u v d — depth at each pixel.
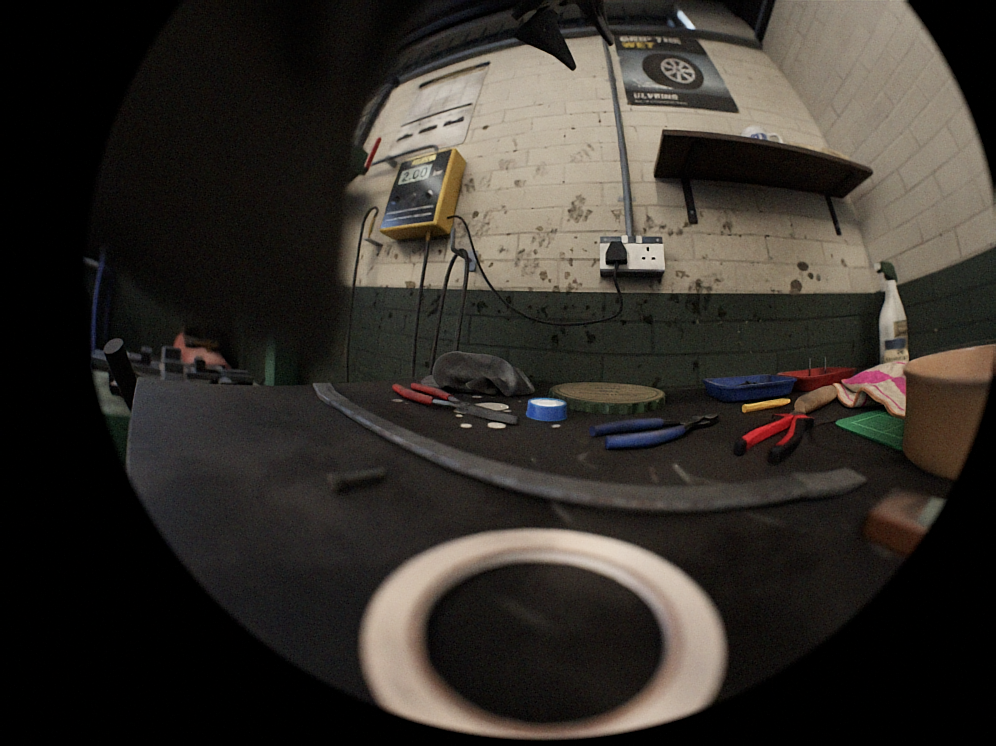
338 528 0.058
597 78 0.784
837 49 0.274
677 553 0.065
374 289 0.767
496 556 0.066
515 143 0.774
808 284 0.472
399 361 0.681
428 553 0.060
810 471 0.089
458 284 0.693
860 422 0.112
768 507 0.075
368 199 0.893
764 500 0.075
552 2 0.186
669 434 0.205
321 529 0.053
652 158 0.655
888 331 0.262
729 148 0.467
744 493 0.086
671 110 0.683
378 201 0.871
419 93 1.026
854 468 0.064
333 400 0.202
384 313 0.733
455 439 0.200
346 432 0.156
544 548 0.073
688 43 0.755
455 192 0.744
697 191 0.604
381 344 0.710
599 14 0.173
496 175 0.756
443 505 0.102
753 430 0.168
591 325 0.589
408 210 0.698
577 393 0.390
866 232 0.408
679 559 0.060
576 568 0.064
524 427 0.257
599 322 0.586
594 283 0.611
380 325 0.727
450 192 0.717
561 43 0.220
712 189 0.595
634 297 0.582
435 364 0.417
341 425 0.166
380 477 0.109
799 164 0.430
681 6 0.861
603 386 0.462
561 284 0.628
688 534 0.076
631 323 0.569
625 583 0.053
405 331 0.699
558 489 0.119
